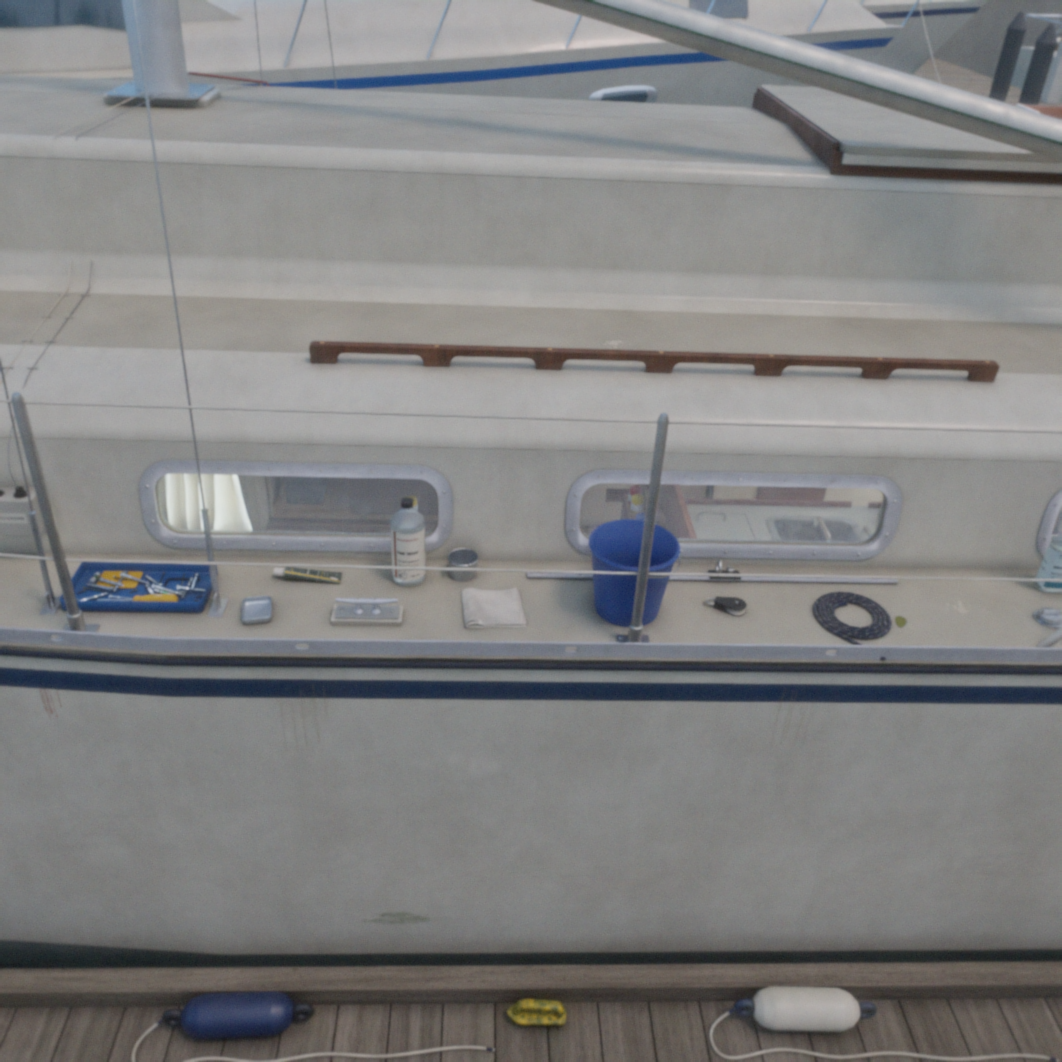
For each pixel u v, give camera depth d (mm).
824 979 2772
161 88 3082
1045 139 2646
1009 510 2636
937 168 2860
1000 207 2910
